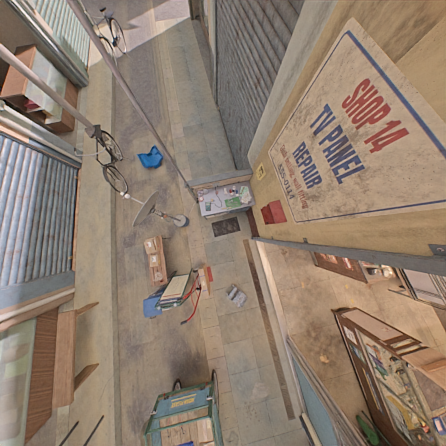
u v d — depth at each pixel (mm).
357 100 512
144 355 2134
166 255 2542
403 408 1512
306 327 2199
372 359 1723
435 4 314
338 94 574
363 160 537
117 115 3484
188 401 1461
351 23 476
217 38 2296
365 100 488
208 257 2521
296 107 826
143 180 2966
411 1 345
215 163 3048
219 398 1977
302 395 1884
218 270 2459
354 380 2001
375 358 1685
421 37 343
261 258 2498
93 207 2673
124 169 3049
